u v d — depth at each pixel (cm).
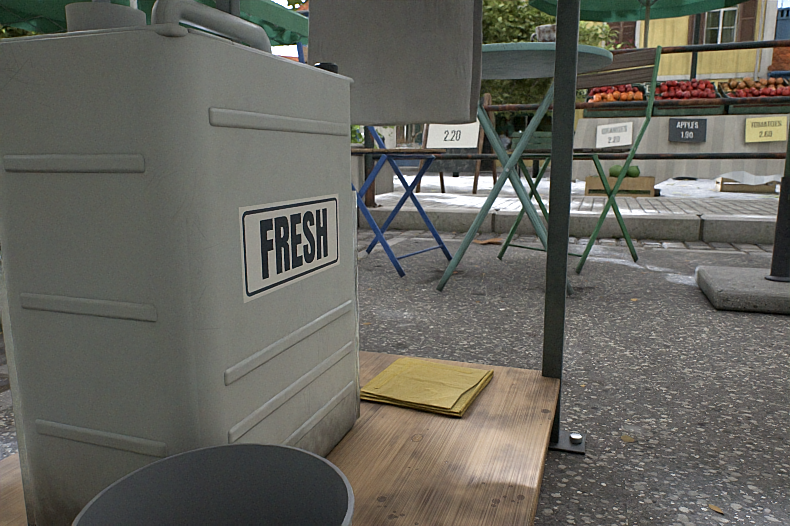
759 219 286.4
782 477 77.9
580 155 213.8
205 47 40.0
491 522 51.4
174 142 39.2
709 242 292.0
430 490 56.4
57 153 41.7
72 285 43.4
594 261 237.8
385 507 53.7
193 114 39.7
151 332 41.7
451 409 72.6
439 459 62.2
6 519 52.1
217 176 42.1
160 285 40.9
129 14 42.4
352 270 66.5
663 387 108.3
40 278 44.4
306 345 56.6
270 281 49.6
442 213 336.8
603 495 74.0
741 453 84.3
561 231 81.1
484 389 80.8
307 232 55.4
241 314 45.9
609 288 189.3
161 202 39.7
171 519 39.4
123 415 44.0
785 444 86.8
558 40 77.1
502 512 52.9
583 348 130.4
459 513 52.8
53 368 45.5
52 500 48.2
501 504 54.1
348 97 62.7
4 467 60.9
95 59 39.3
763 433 90.3
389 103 92.3
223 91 42.2
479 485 57.2
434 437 67.0
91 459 45.9
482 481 57.9
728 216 294.0
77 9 41.3
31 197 43.3
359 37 91.9
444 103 89.9
